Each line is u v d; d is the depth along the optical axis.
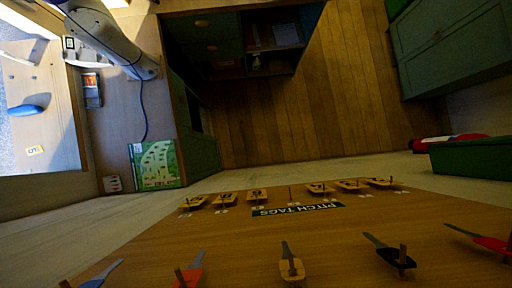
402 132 1.745
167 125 0.822
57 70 0.770
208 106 1.647
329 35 1.779
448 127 1.676
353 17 1.786
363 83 1.762
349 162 1.144
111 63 0.815
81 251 0.262
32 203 0.576
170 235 0.258
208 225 0.281
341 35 1.779
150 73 0.785
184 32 0.994
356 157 1.501
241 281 0.148
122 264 0.194
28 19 0.666
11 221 0.505
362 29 1.782
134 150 0.799
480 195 0.314
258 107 1.753
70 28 0.536
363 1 1.792
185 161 0.872
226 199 0.383
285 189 0.487
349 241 0.191
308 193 0.416
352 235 0.203
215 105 1.754
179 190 0.742
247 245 0.206
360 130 1.746
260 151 1.738
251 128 1.746
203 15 0.891
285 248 0.162
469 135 0.894
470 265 0.138
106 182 0.806
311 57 1.771
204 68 1.667
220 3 0.842
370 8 1.789
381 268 0.145
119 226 0.358
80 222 0.418
